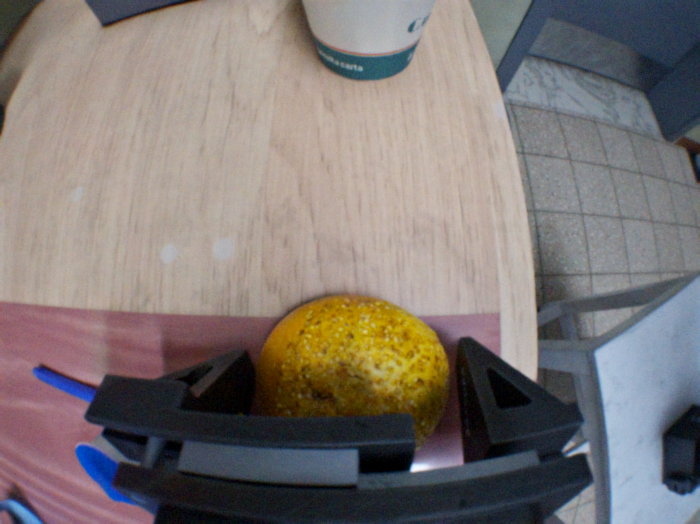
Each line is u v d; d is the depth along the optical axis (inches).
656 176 38.64
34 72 7.39
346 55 5.78
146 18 7.41
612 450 11.30
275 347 4.76
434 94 6.61
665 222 37.29
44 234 6.18
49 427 5.30
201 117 6.58
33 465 5.07
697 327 12.17
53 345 5.66
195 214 6.18
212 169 6.34
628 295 19.95
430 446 5.36
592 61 38.75
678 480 9.08
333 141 6.41
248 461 2.46
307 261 6.00
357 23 4.75
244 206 6.19
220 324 5.76
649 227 37.10
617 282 35.76
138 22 7.40
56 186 6.40
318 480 2.30
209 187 6.27
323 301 5.06
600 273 36.02
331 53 5.93
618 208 37.61
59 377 5.34
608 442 11.43
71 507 4.92
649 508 10.35
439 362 4.66
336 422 2.65
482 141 6.41
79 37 7.53
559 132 39.50
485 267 5.96
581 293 35.60
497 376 4.05
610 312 35.11
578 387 29.03
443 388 4.60
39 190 6.41
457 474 2.39
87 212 6.24
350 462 2.42
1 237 6.21
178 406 2.88
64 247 6.11
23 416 5.31
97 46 7.31
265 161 6.35
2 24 7.60
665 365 11.91
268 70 6.77
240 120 6.53
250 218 6.15
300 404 4.22
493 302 5.85
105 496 5.06
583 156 38.89
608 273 36.03
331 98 6.59
